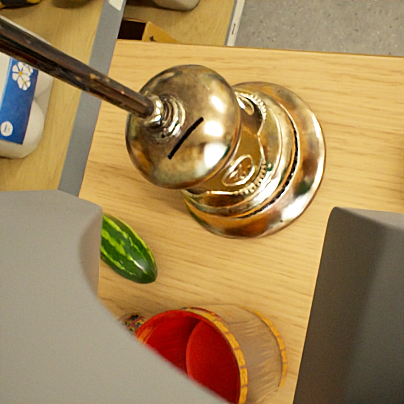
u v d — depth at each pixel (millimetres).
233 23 1217
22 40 180
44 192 78
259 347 294
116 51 431
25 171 874
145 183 401
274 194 320
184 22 1261
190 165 266
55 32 886
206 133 262
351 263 81
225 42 1202
